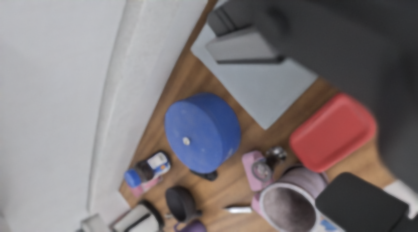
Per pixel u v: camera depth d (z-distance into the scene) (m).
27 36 0.302
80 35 0.385
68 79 0.447
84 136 0.665
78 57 0.423
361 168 0.459
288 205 0.556
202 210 0.892
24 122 0.433
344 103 0.384
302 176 0.489
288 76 0.497
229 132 0.602
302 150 0.470
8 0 0.235
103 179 0.912
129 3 0.389
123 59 0.457
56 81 0.425
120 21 0.423
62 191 0.841
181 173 0.888
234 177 0.718
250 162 0.605
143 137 0.972
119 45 0.450
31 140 0.492
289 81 0.499
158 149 0.930
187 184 0.890
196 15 0.582
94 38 0.415
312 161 0.463
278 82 0.517
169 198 0.924
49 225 1.025
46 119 0.484
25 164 0.538
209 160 0.624
